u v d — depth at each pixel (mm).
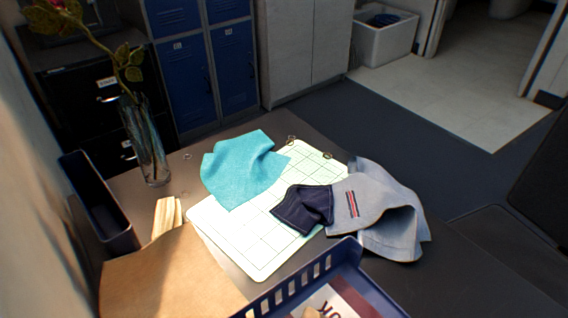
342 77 2678
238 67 2096
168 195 800
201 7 1773
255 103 2325
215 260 662
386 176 828
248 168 857
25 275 325
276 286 487
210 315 584
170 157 901
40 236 449
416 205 758
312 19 2176
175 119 2025
